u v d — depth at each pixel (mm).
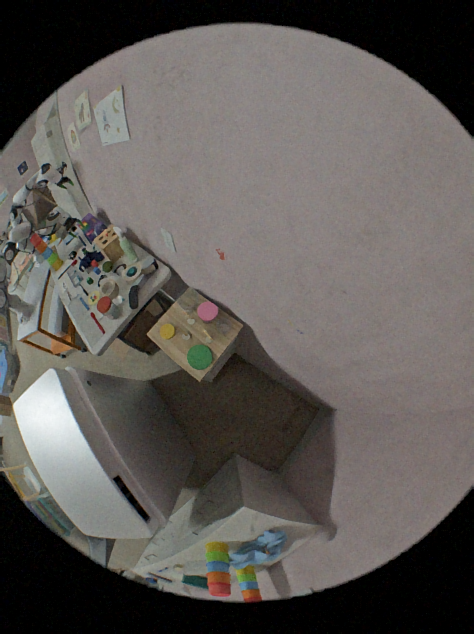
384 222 184
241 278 560
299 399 1332
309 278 381
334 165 169
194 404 1248
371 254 238
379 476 368
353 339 431
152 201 496
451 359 204
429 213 117
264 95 116
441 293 170
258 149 209
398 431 471
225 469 906
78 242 890
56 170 407
